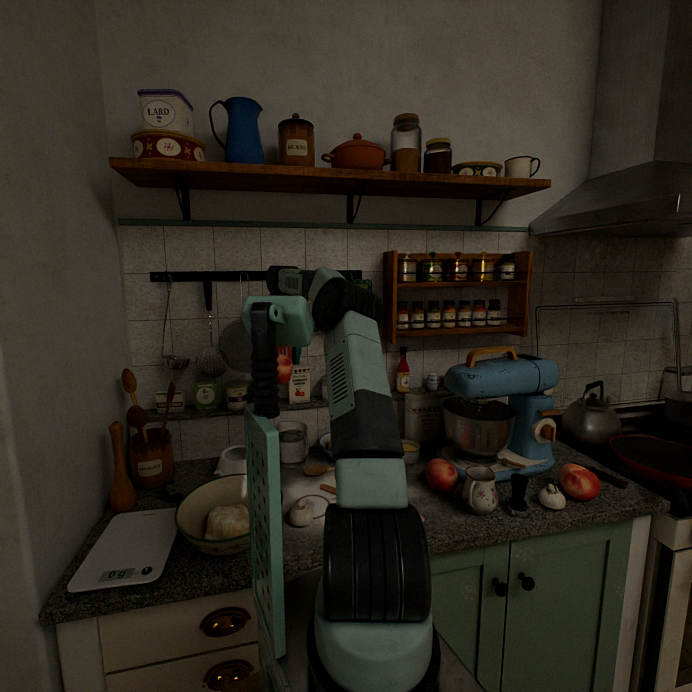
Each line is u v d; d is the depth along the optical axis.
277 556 0.415
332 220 1.213
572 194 1.342
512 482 0.871
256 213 1.160
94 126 0.961
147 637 0.704
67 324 0.787
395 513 0.409
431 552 0.784
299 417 1.203
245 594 0.735
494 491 0.857
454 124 1.255
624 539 0.938
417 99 1.216
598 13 1.309
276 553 0.414
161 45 1.041
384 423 0.473
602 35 1.308
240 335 1.194
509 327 1.296
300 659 0.436
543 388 1.036
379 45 1.166
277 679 0.436
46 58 0.746
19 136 0.650
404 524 0.394
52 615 0.633
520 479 0.864
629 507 0.894
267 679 0.483
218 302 1.166
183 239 1.118
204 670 0.739
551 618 0.934
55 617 0.635
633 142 1.216
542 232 1.300
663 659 0.966
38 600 0.652
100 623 0.681
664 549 0.955
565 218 1.201
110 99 1.033
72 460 0.785
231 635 0.741
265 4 1.082
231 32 1.073
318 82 1.143
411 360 1.338
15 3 0.653
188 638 0.722
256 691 0.606
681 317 1.582
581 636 0.967
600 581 0.953
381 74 1.180
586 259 1.437
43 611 0.632
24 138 0.664
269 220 1.171
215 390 1.158
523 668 0.927
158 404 1.127
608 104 1.296
